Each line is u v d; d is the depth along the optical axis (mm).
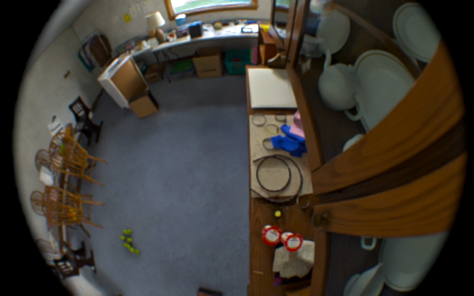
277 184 609
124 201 1352
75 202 867
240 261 1100
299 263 417
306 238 492
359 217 129
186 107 1922
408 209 54
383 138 104
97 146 1727
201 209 1349
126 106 1882
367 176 129
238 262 1096
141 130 1799
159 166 1559
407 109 65
